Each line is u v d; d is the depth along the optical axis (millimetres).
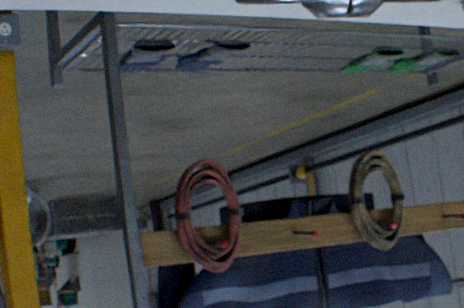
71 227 8463
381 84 5547
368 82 5429
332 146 7099
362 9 608
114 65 2047
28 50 3608
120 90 2047
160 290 2395
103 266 11321
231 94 5150
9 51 2102
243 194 8083
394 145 6632
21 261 2038
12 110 2085
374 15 736
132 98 4824
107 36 2047
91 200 8670
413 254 2833
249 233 2200
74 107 4785
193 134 6204
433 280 2878
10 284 2011
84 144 5888
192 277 2483
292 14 697
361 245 2744
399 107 6443
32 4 565
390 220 2474
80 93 4504
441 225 2584
